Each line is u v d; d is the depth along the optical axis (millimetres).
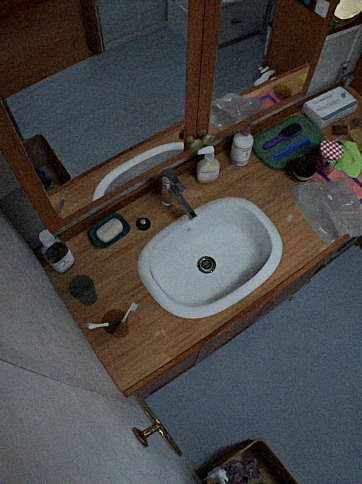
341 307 2093
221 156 1442
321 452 1774
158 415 1850
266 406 1875
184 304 1331
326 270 2181
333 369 1952
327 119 1459
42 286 906
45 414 298
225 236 1447
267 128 1506
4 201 968
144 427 1028
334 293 2125
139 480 456
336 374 1941
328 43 1271
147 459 653
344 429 1821
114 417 648
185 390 1905
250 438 1809
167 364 1136
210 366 1957
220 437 1810
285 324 2051
